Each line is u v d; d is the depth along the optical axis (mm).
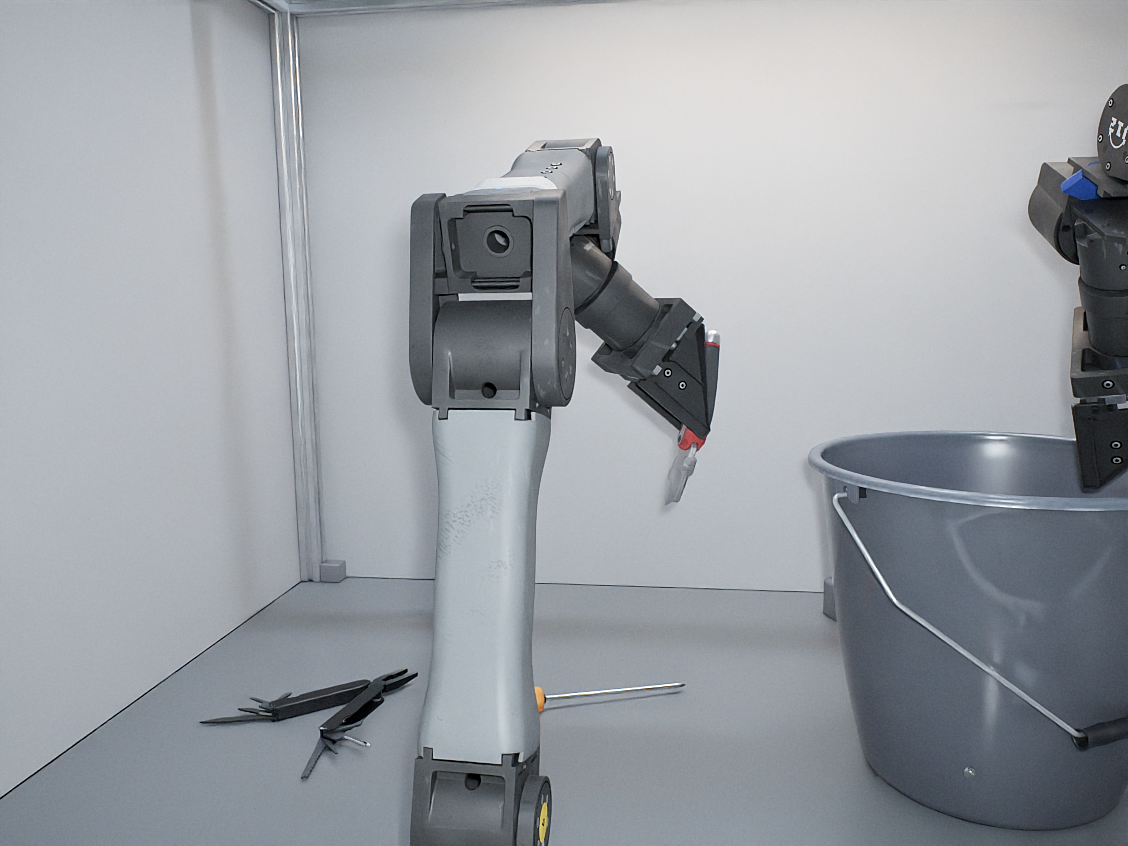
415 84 1266
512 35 1238
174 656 1042
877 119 1186
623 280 776
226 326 1150
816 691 969
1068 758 680
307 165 1304
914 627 699
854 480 707
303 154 1295
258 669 1048
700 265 1244
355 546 1376
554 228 513
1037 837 708
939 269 1200
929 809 748
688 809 753
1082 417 701
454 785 507
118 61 936
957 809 721
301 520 1350
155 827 739
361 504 1365
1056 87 1150
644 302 787
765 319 1242
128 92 952
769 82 1199
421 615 1215
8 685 794
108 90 921
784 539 1280
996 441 900
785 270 1229
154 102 997
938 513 665
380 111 1278
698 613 1207
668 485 1293
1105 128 643
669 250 1247
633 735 880
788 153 1208
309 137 1298
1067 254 703
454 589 515
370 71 1273
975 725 689
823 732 880
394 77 1269
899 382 1228
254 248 1219
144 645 986
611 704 946
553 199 515
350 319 1327
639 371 765
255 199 1221
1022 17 1145
